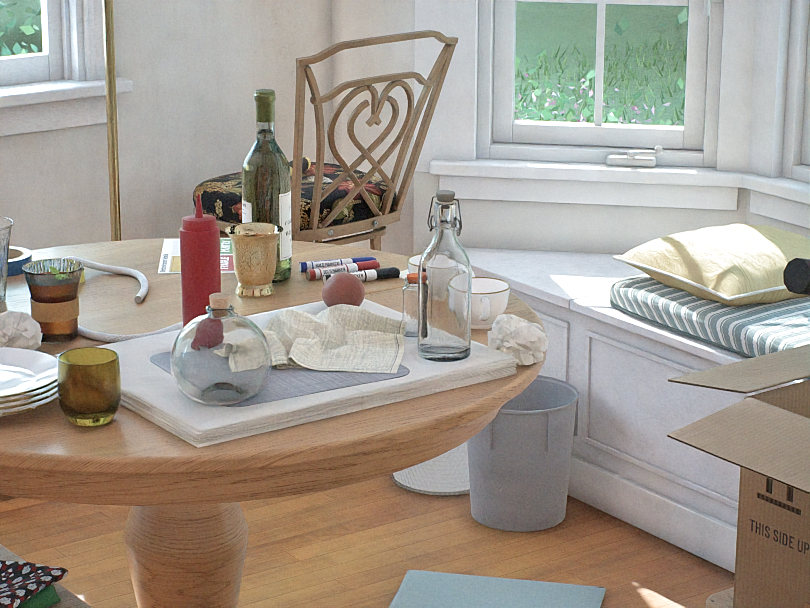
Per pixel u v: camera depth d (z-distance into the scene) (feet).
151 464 8.254
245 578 13.213
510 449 13.759
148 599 10.094
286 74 16.019
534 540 13.823
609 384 14.114
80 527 14.008
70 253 11.249
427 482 14.577
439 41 14.440
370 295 10.486
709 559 13.481
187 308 9.378
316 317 9.594
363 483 14.810
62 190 15.115
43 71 14.985
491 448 13.806
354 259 10.954
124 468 8.255
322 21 16.100
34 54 14.962
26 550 13.629
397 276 10.773
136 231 15.558
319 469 8.653
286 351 9.280
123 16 15.080
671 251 13.684
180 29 15.382
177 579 9.974
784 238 13.700
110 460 8.254
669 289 13.749
